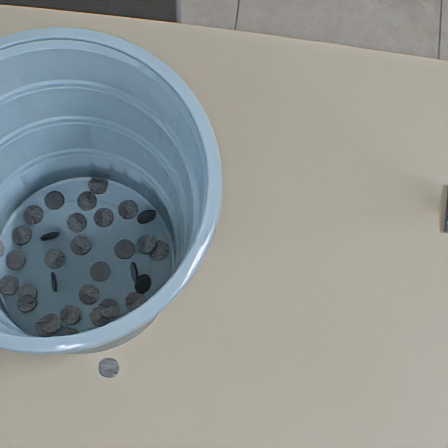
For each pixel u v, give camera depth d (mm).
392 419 1331
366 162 1397
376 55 1427
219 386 1342
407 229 1379
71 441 1331
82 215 1379
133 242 1373
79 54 1121
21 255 1369
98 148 1314
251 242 1378
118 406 1339
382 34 2210
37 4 1685
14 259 1368
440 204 1385
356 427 1330
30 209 1382
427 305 1359
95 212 1380
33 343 1032
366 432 1329
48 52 1118
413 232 1378
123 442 1330
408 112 1410
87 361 1350
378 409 1334
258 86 1420
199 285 1368
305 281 1367
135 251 1371
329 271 1369
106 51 1104
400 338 1351
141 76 1115
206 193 1064
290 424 1332
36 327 1352
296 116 1411
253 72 1424
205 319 1359
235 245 1377
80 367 1349
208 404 1338
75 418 1336
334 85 1419
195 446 1328
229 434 1330
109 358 1348
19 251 1370
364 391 1339
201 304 1363
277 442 1328
